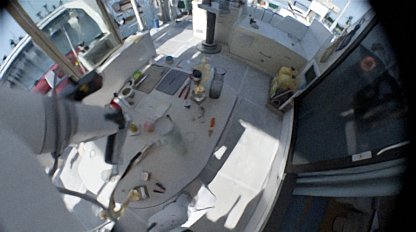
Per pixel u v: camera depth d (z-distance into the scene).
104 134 0.172
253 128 1.362
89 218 1.034
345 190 0.309
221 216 1.043
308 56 0.989
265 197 0.990
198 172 0.558
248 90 1.568
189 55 1.908
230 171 1.209
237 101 0.721
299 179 0.867
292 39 1.174
